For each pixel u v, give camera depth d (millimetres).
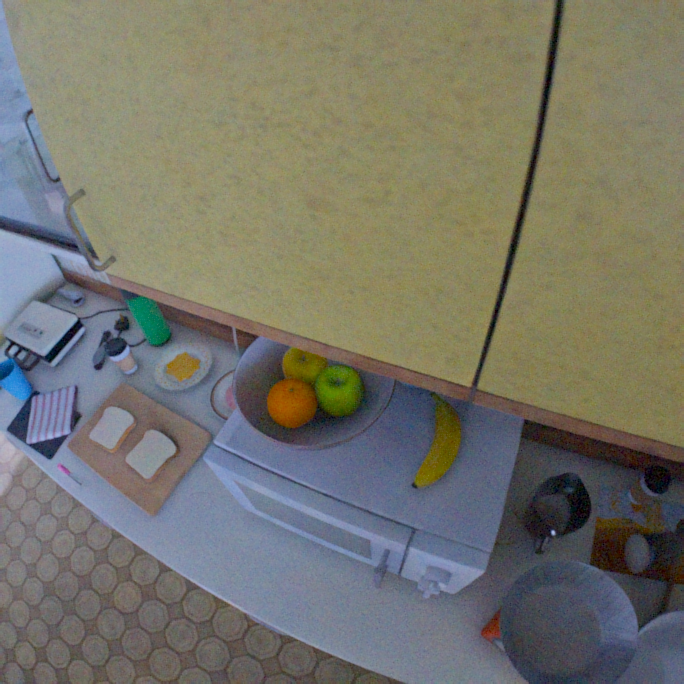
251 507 757
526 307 283
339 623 655
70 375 1075
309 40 208
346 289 347
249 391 644
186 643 1263
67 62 277
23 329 1095
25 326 1105
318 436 608
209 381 1055
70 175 394
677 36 130
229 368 1083
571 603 512
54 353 1073
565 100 179
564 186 212
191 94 264
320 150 261
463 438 629
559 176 209
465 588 689
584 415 335
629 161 185
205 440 912
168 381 1037
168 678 1152
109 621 1287
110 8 226
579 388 315
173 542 761
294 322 411
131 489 822
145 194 364
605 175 196
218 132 281
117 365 1036
